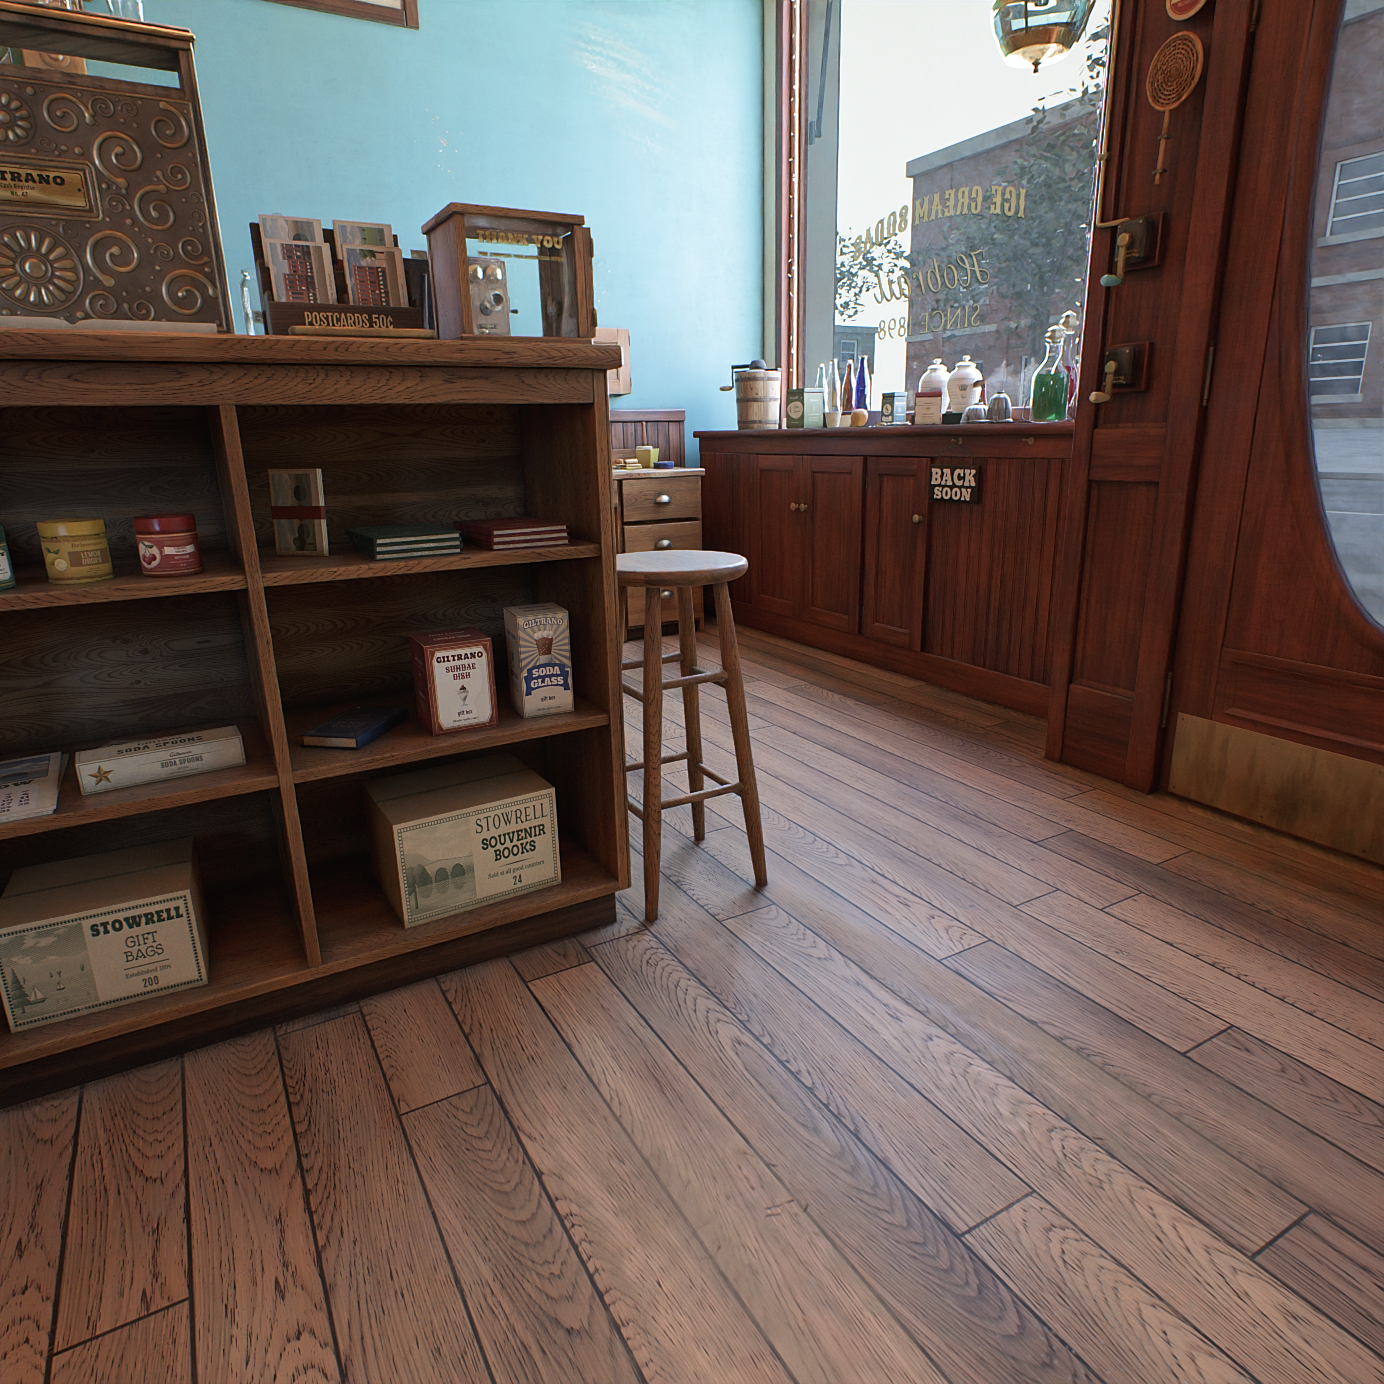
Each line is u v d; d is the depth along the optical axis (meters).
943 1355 0.953
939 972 1.621
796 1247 1.083
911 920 1.794
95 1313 1.020
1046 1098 1.313
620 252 4.314
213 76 3.388
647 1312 1.007
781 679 3.548
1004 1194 1.151
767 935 1.753
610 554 1.578
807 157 4.514
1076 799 2.354
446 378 1.375
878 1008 1.525
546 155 4.046
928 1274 1.044
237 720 1.667
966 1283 1.032
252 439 1.596
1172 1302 1.005
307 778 1.414
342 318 1.383
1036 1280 1.034
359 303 1.418
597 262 4.270
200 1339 0.988
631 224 4.310
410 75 3.709
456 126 3.837
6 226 1.326
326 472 1.668
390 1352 0.969
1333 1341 0.958
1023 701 3.059
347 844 1.848
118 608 1.554
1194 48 2.009
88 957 1.357
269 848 1.772
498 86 3.883
